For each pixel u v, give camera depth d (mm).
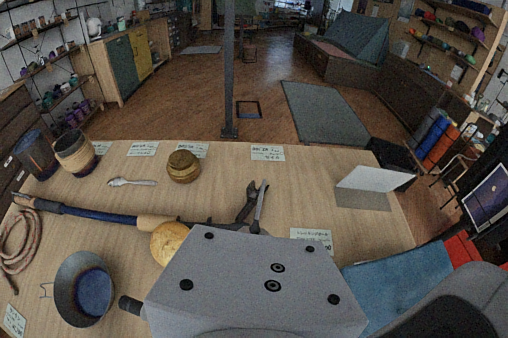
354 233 312
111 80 1620
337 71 2544
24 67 730
